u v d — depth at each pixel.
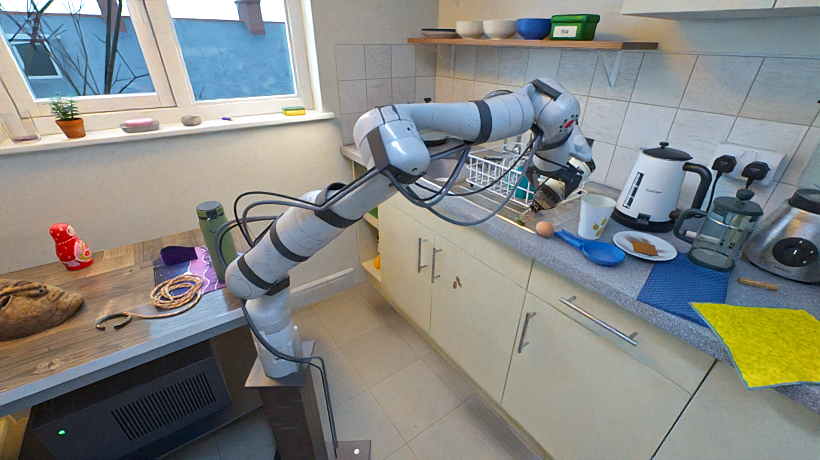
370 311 2.041
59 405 0.979
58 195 1.238
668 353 0.779
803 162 0.924
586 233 0.979
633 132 1.232
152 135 1.302
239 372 1.382
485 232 1.149
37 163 1.174
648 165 0.986
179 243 1.295
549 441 1.188
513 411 1.304
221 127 1.424
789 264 0.810
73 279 1.096
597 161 1.363
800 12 0.744
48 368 0.805
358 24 1.602
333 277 2.114
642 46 1.056
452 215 1.265
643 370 0.838
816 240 0.773
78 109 1.267
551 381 1.099
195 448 1.351
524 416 1.259
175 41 1.345
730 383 0.696
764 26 0.914
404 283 1.730
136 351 0.876
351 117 1.765
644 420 0.874
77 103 1.259
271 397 0.867
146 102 1.371
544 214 1.134
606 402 0.952
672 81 1.101
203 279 1.088
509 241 1.019
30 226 1.229
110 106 1.314
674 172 0.959
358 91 1.730
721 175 1.069
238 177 1.569
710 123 1.055
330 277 2.106
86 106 1.276
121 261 1.187
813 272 0.794
